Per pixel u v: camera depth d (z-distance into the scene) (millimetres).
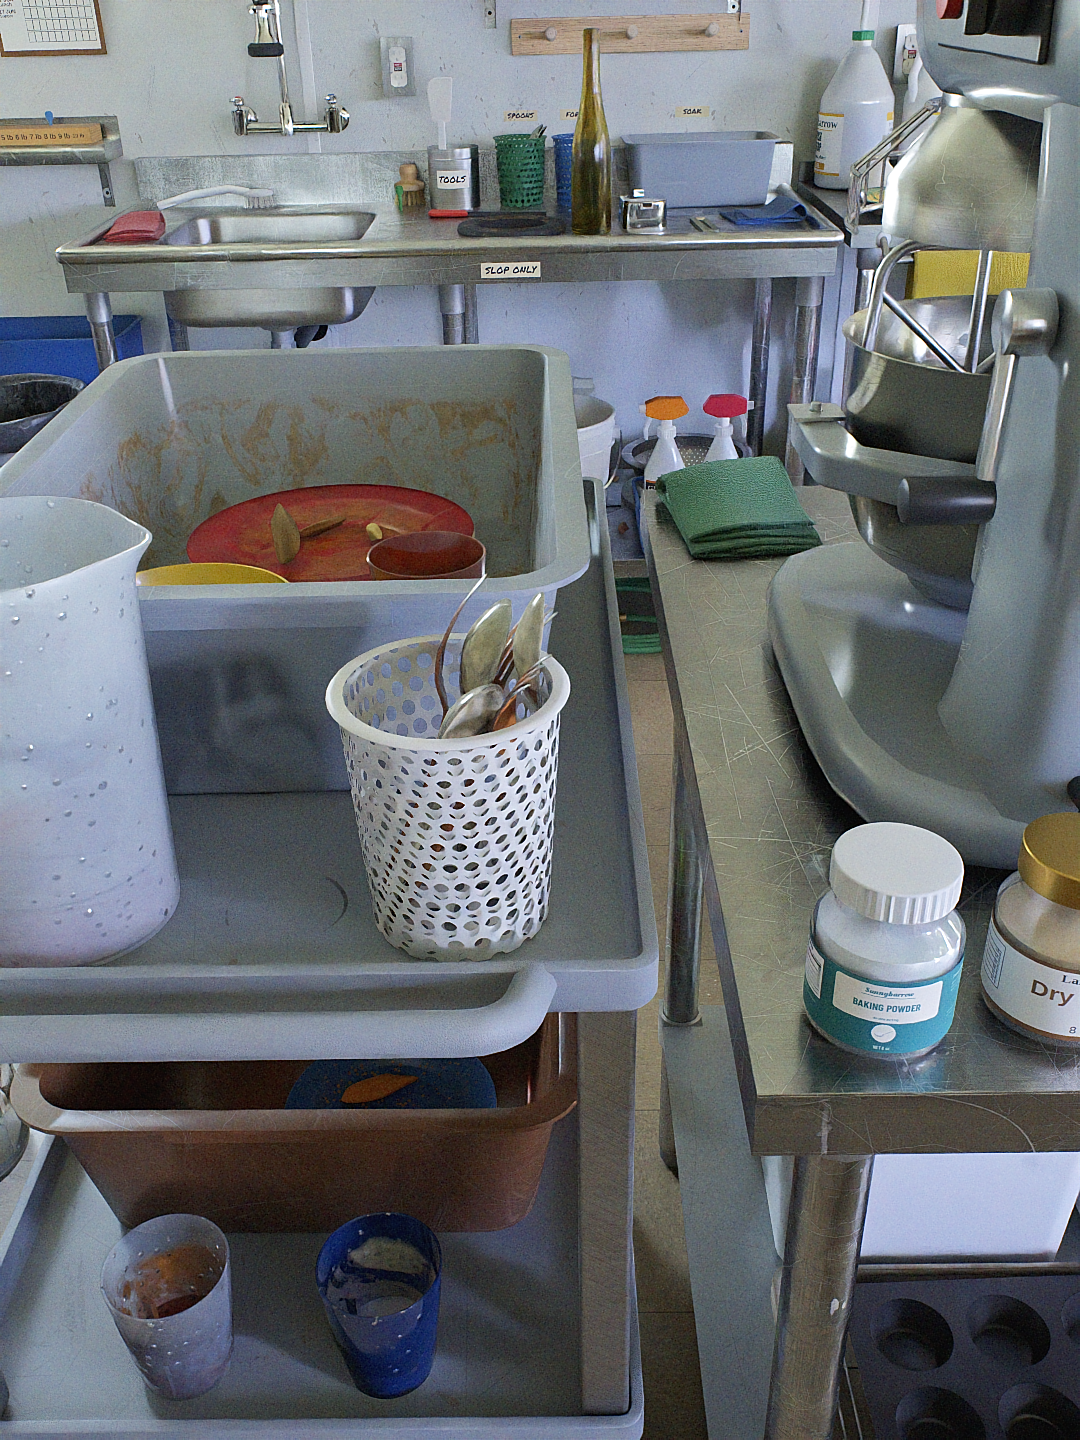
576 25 2802
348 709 646
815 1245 701
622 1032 656
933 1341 1129
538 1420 809
